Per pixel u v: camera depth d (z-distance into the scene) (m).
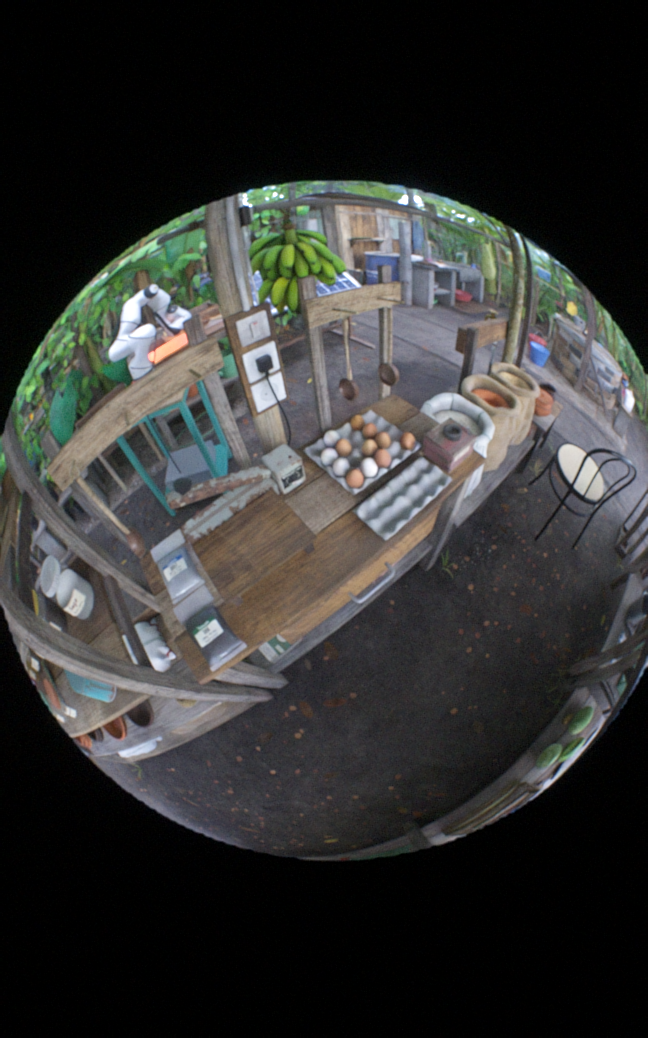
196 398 1.912
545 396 1.383
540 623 1.298
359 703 1.217
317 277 0.724
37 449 1.466
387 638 1.369
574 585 1.367
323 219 2.661
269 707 1.222
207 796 0.875
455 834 0.406
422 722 1.135
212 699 0.721
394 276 3.305
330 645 1.370
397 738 1.105
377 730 1.138
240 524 0.712
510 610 1.365
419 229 3.091
